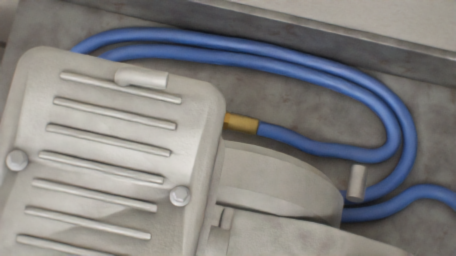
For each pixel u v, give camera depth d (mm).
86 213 659
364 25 1215
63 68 687
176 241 659
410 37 1220
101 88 685
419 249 1223
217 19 1243
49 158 664
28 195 659
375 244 945
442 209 1241
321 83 1262
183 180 672
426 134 1268
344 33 1221
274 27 1235
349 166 1246
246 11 1217
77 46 1242
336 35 1224
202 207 669
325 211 958
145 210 663
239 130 1230
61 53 691
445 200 1231
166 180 671
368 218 1215
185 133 682
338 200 981
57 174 665
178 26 1278
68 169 666
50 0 1273
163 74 671
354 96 1262
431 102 1282
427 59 1236
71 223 654
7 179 660
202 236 748
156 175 671
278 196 928
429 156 1260
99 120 679
